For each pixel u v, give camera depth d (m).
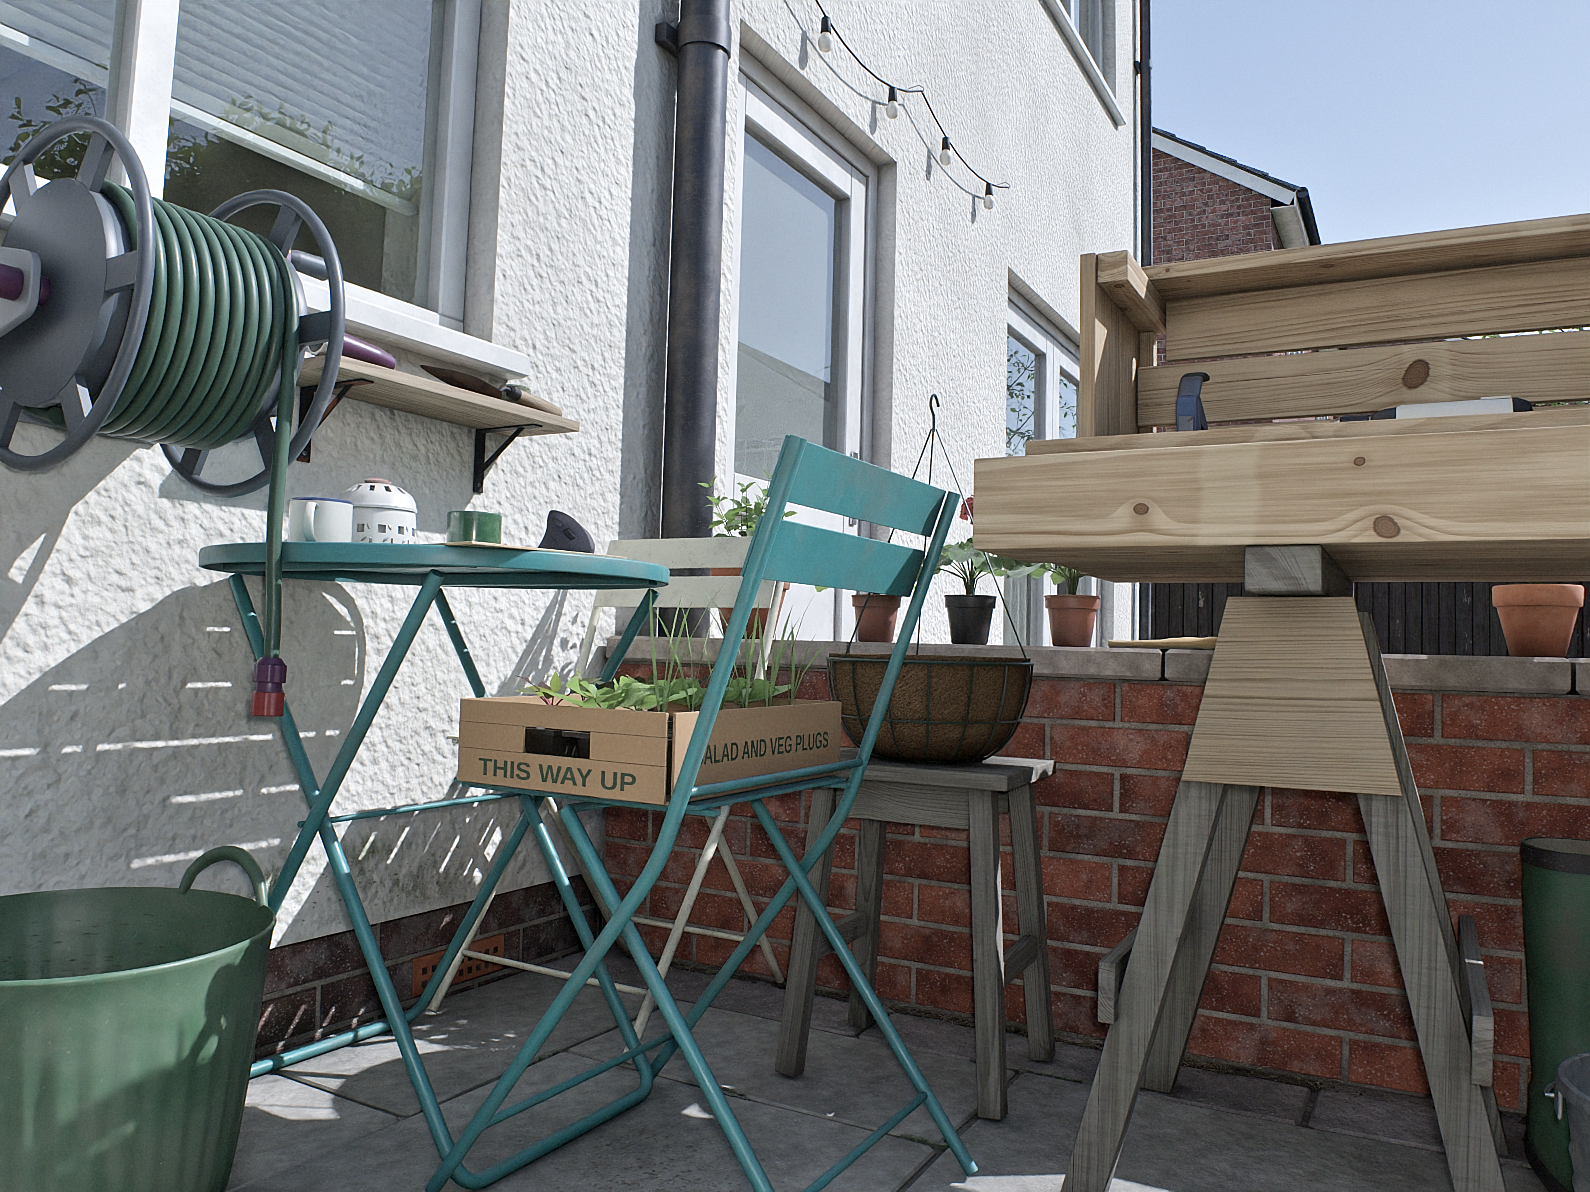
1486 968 1.512
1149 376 1.616
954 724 1.544
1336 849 1.614
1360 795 1.106
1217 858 1.542
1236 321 1.560
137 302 1.039
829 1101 1.511
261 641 1.422
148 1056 1.019
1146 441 1.171
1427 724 1.567
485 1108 1.162
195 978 1.051
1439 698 1.565
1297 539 1.071
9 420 1.152
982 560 1.898
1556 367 1.367
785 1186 1.263
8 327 1.114
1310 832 1.637
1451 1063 1.051
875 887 1.790
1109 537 1.160
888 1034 1.342
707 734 1.061
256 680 1.204
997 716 1.568
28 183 1.163
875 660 1.551
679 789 1.066
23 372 1.138
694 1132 1.399
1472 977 1.154
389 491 1.639
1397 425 1.058
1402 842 1.084
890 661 1.394
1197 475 1.121
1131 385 1.601
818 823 1.619
